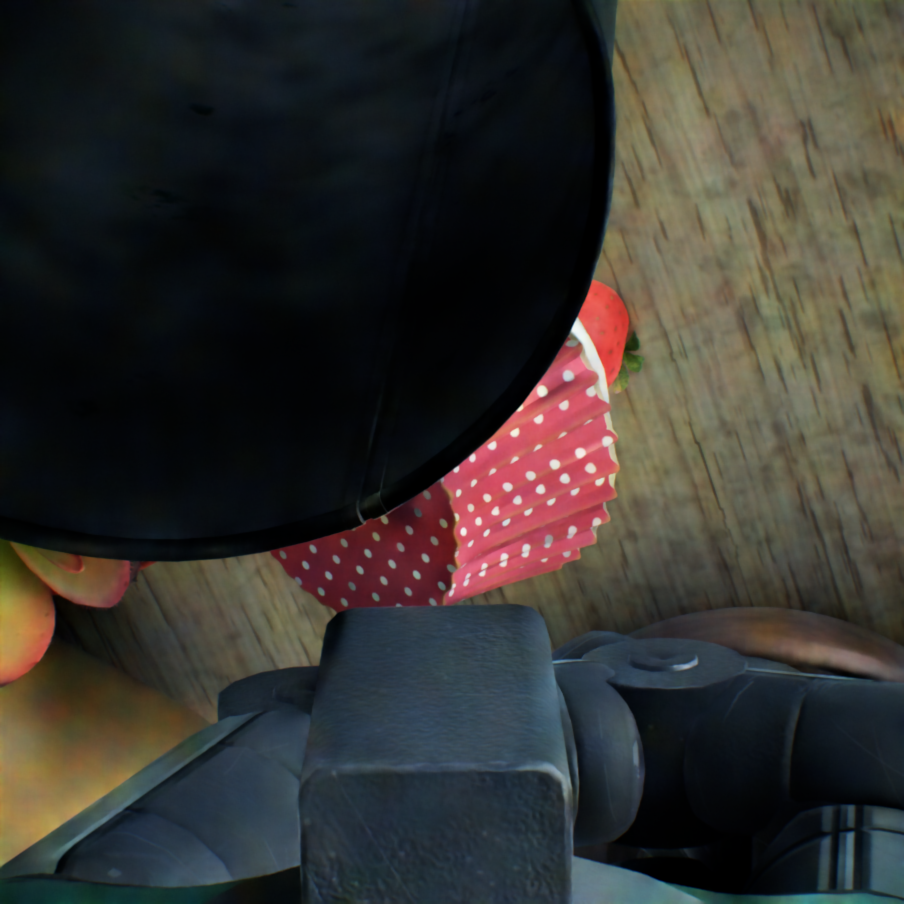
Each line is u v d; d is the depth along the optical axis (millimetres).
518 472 416
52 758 468
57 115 336
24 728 469
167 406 288
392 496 257
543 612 513
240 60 371
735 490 491
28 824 461
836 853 203
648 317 471
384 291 301
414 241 309
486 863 127
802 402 478
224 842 190
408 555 419
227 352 298
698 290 467
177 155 341
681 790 224
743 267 463
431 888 127
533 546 426
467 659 144
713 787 222
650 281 466
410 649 146
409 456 260
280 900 146
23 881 163
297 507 264
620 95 446
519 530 420
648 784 224
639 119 448
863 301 464
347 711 135
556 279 252
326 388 285
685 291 467
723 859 233
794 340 471
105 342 298
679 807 224
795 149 448
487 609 154
